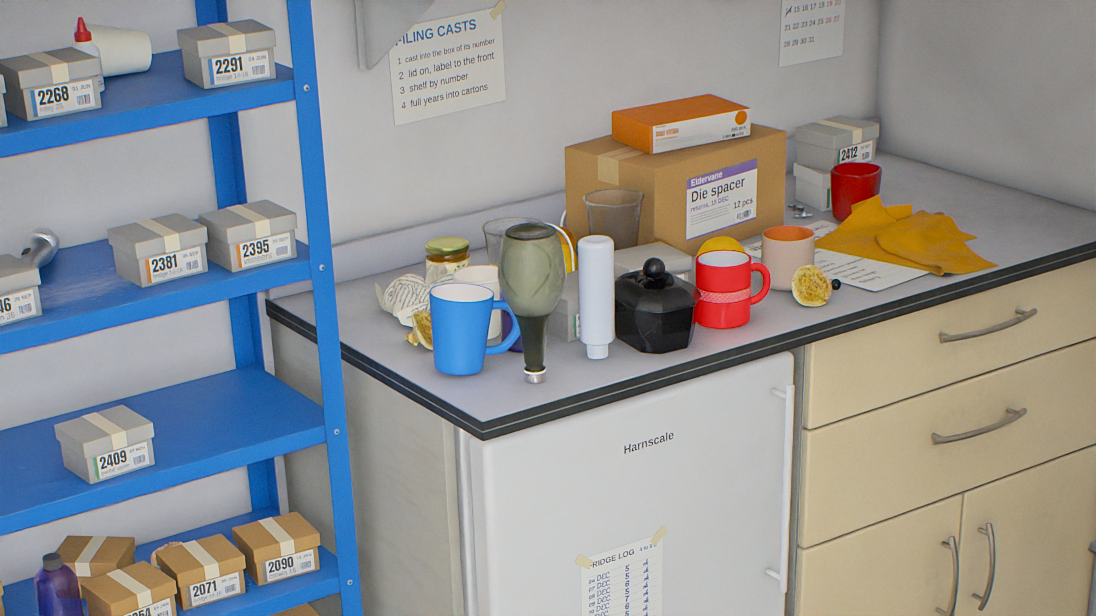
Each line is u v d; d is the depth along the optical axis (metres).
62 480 2.650
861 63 3.447
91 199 2.770
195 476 2.691
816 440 2.863
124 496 2.643
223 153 2.843
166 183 2.822
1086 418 3.185
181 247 2.591
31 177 2.710
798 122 3.422
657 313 2.633
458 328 2.590
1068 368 3.110
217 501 3.084
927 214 3.125
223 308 2.954
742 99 3.334
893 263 2.949
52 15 2.636
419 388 2.618
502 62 3.046
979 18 3.229
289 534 2.884
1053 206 3.166
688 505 2.803
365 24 2.876
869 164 3.147
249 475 3.088
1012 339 3.009
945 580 3.154
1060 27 3.088
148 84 2.554
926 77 3.373
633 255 2.861
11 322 2.487
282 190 2.928
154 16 2.713
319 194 2.617
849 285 2.880
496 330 2.760
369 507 2.877
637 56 3.181
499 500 2.609
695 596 2.885
